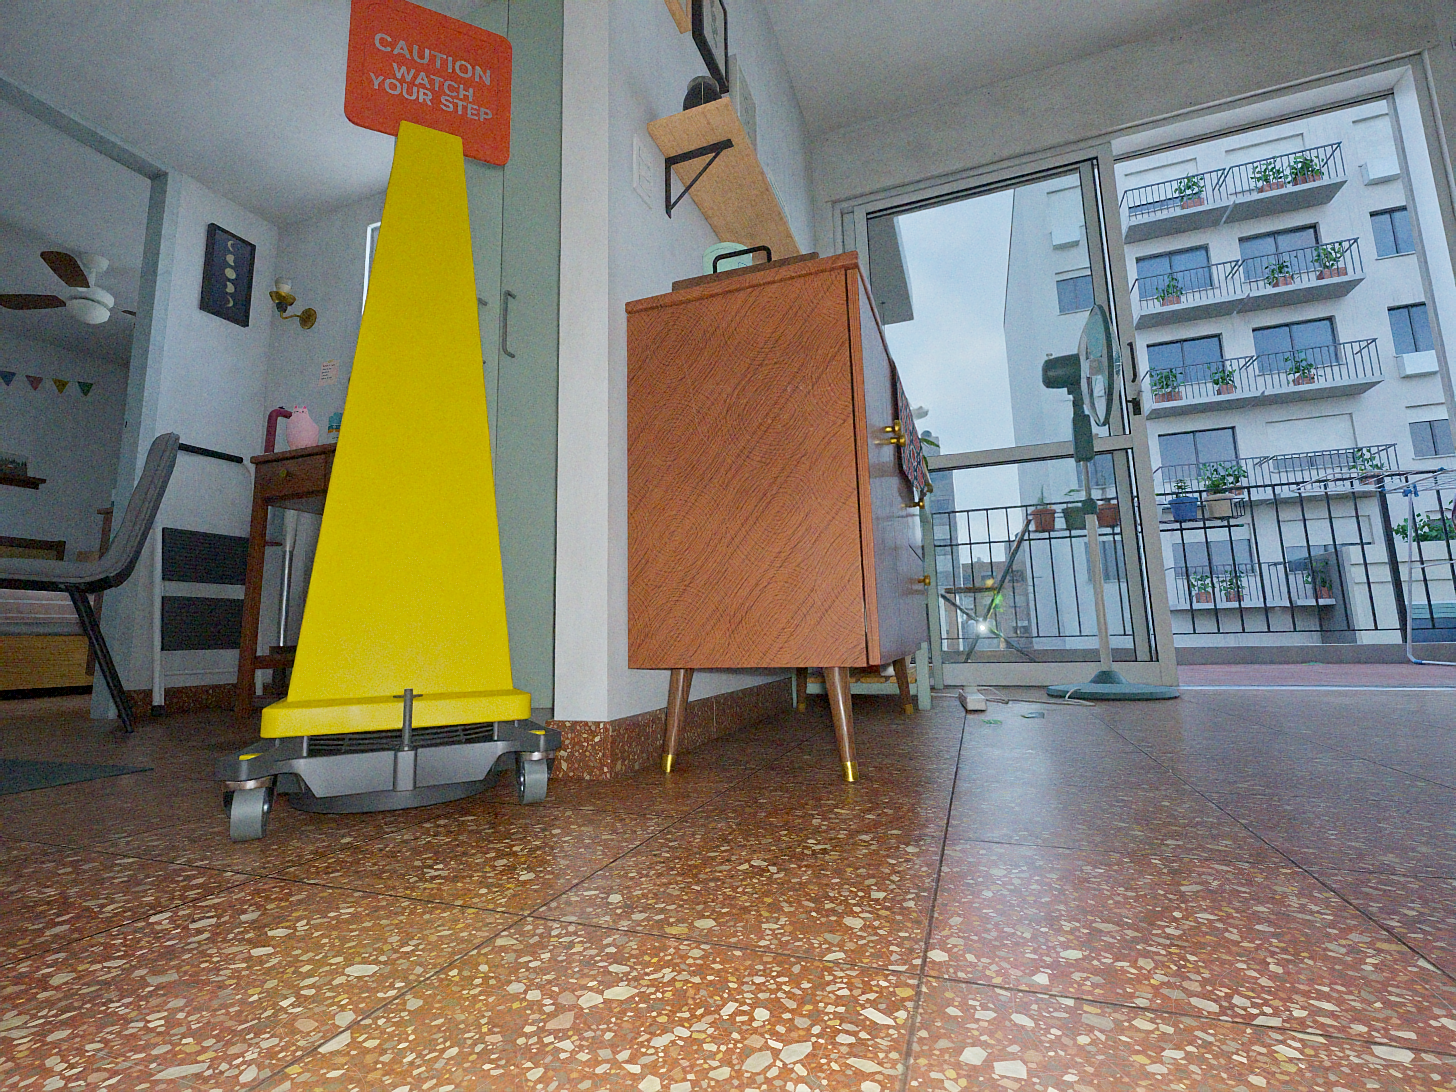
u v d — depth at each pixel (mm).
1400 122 2432
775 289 1103
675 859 662
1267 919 495
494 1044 364
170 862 691
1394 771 972
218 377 2615
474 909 549
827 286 1070
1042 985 410
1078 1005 388
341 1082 335
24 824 860
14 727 2016
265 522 2201
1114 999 393
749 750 1287
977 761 1123
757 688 1745
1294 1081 319
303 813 882
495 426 1663
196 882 629
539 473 1595
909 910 526
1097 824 745
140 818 876
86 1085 338
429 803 855
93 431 5272
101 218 3607
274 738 806
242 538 2584
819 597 1008
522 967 449
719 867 635
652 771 1106
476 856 686
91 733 1818
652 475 1140
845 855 661
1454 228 2252
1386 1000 385
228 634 2455
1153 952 449
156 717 2216
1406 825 714
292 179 2598
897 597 1234
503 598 944
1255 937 467
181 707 2396
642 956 461
